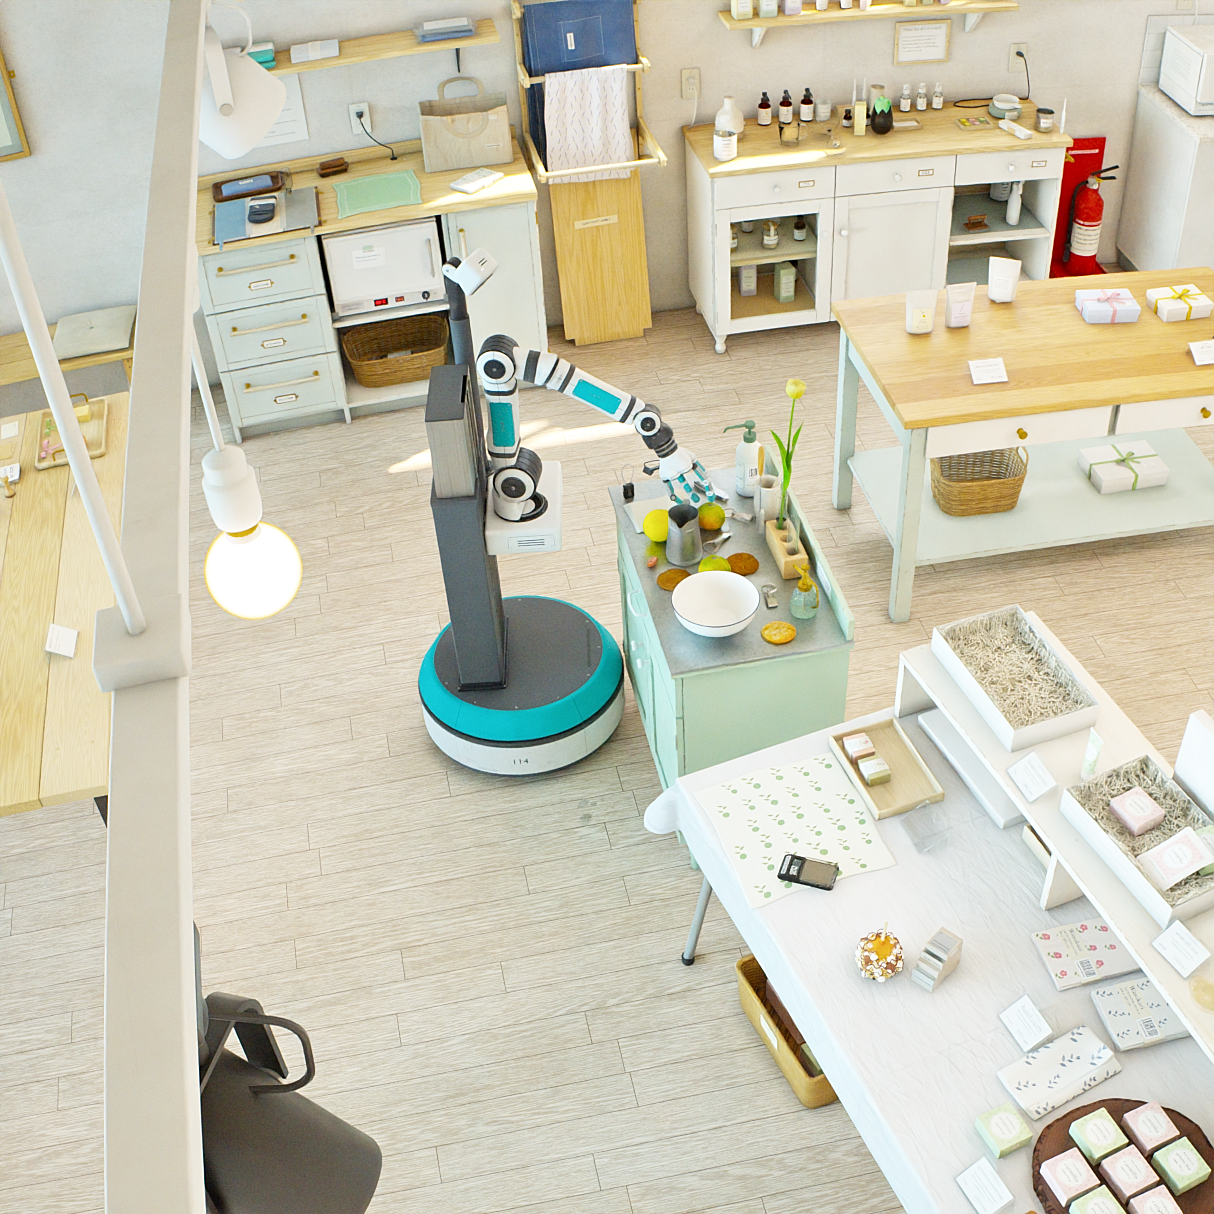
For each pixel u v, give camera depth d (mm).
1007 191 5895
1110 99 5768
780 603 3778
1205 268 4819
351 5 4947
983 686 3323
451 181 5236
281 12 4910
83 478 622
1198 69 5347
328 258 5209
